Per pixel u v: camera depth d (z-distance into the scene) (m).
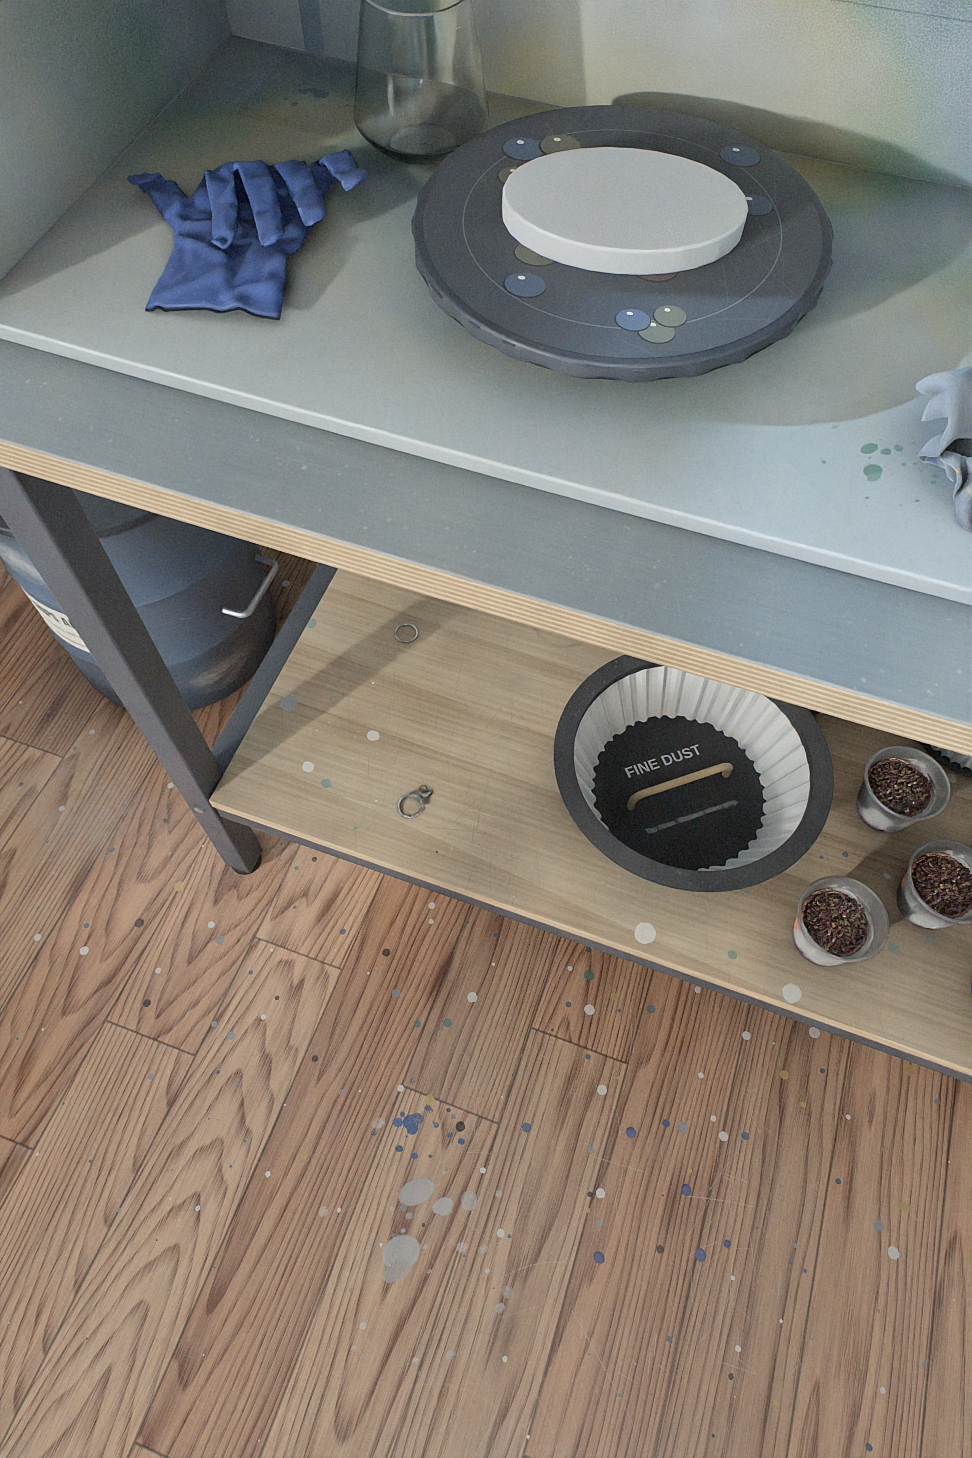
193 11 0.713
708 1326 1.081
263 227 0.616
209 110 0.712
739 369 0.581
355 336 0.594
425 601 1.254
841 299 0.613
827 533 0.518
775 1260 1.113
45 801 1.394
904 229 0.648
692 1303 1.091
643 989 1.264
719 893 1.058
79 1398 1.047
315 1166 1.157
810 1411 1.045
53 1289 1.096
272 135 0.698
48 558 0.736
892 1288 1.101
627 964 1.280
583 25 0.670
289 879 1.336
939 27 0.603
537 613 0.520
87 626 0.817
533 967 1.277
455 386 0.573
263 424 0.573
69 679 1.497
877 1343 1.075
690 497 0.530
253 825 1.145
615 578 0.517
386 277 0.622
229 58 0.747
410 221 0.651
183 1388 1.051
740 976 1.012
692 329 0.544
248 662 1.462
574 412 0.562
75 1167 1.157
